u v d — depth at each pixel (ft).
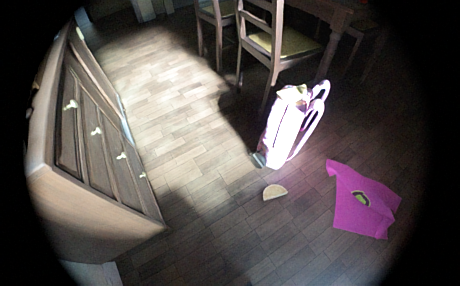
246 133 4.094
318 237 2.842
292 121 2.562
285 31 3.706
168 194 3.395
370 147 3.719
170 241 2.933
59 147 1.101
